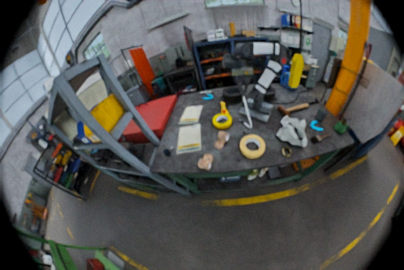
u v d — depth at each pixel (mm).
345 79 293
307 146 399
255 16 1491
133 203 1177
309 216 590
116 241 726
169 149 613
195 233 844
